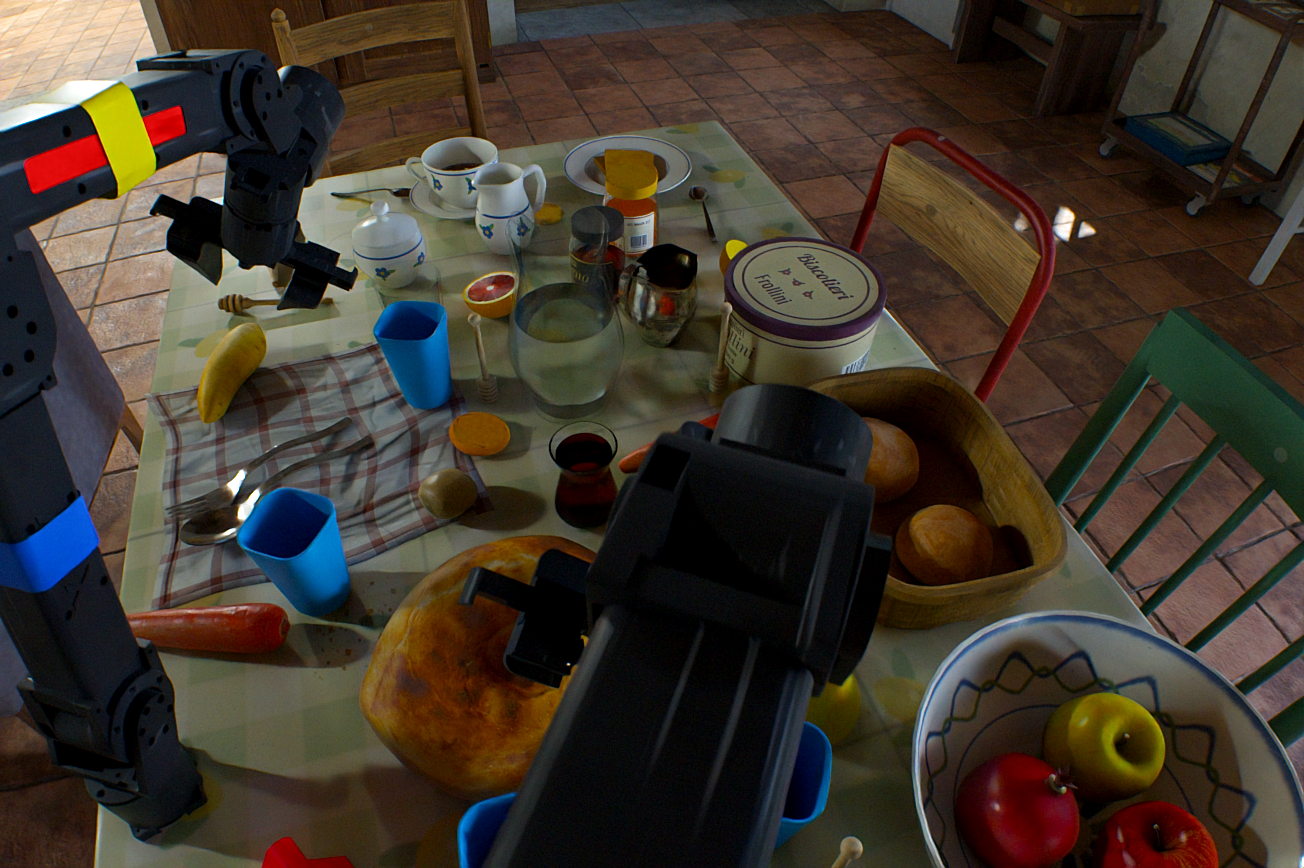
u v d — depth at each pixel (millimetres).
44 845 1184
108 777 470
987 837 467
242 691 594
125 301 2233
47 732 457
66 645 409
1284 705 1366
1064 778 468
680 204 1105
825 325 763
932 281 2304
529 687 584
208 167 2811
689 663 170
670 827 145
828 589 178
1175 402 798
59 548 393
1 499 357
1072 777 467
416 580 668
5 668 1023
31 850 1176
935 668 613
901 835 525
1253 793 482
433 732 538
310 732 573
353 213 1087
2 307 325
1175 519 1684
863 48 3645
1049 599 656
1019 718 561
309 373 851
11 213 338
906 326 2154
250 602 651
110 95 384
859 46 3663
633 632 175
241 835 519
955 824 506
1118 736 499
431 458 765
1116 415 863
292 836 520
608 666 169
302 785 545
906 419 791
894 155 1207
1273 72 2157
